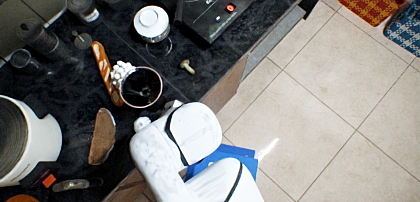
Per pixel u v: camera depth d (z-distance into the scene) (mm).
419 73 1686
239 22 880
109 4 871
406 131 1600
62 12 902
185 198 297
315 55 1737
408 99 1647
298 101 1666
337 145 1593
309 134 1614
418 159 1559
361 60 1719
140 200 1552
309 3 1650
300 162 1576
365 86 1676
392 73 1691
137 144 309
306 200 1524
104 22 897
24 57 841
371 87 1673
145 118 776
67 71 856
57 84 846
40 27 728
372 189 1527
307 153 1587
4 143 618
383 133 1602
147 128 320
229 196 309
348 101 1656
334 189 1533
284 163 1577
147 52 864
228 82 1125
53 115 822
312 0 1613
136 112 816
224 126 1642
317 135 1611
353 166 1561
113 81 764
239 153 1588
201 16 820
